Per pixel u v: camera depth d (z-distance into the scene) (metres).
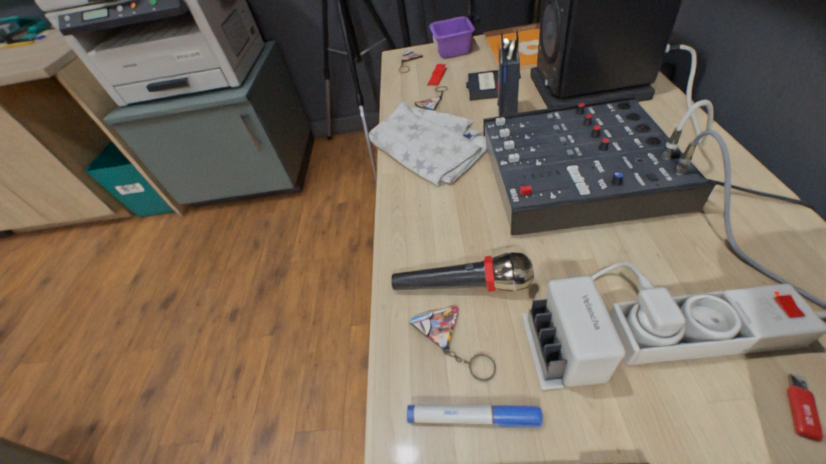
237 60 1.472
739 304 0.386
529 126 0.629
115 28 1.496
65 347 1.445
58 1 1.231
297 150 1.888
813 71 0.515
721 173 0.562
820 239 0.465
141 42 1.347
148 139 1.555
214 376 1.271
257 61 1.645
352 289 1.432
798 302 0.379
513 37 0.977
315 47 1.850
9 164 1.612
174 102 1.478
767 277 0.441
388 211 0.613
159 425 1.185
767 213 0.502
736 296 0.392
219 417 1.174
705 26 0.698
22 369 1.406
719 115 0.693
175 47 1.352
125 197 1.826
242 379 1.249
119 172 1.709
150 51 1.358
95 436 1.191
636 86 0.704
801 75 0.532
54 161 1.612
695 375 0.382
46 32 1.647
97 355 1.399
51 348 1.452
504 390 0.399
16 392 1.342
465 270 0.467
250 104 1.463
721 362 0.387
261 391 1.211
